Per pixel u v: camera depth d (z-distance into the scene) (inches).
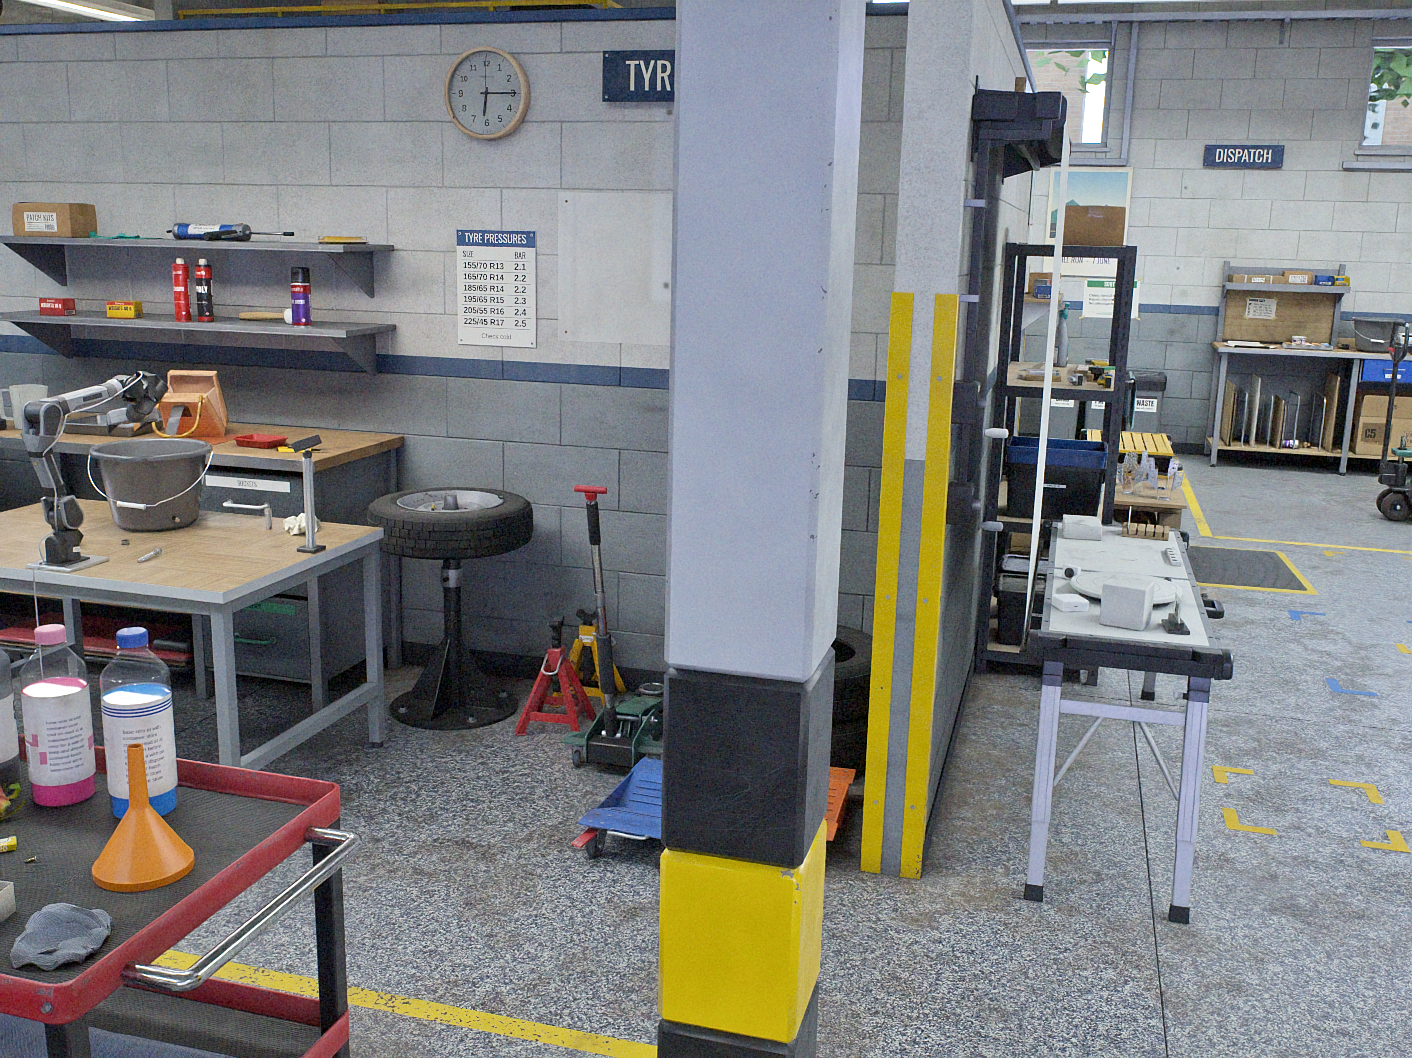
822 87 45.25
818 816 54.41
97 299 197.86
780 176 46.25
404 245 182.23
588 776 156.92
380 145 180.21
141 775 61.12
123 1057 68.39
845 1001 111.94
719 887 52.58
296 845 65.04
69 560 137.71
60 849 64.06
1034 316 247.74
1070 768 162.74
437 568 191.06
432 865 134.04
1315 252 388.75
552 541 185.11
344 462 172.84
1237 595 245.28
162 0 351.83
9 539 148.96
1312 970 118.29
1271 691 192.66
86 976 51.08
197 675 178.57
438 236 180.57
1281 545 287.37
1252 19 375.58
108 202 193.89
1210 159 390.13
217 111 185.98
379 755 161.56
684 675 51.26
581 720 174.80
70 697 67.79
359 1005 109.56
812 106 45.47
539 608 187.81
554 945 119.61
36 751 67.84
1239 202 391.71
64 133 193.59
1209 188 393.17
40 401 134.34
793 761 50.60
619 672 186.08
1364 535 299.49
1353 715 183.48
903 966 117.55
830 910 127.05
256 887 128.64
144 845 60.86
